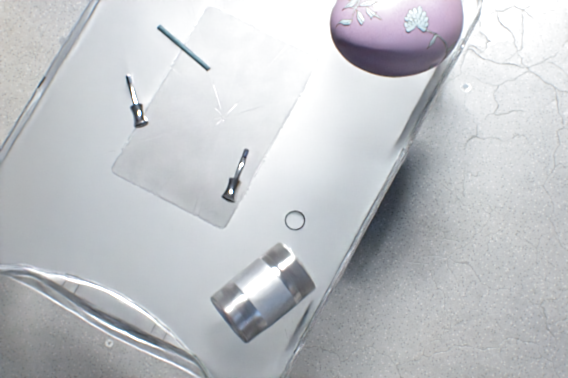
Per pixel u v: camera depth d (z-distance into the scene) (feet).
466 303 5.488
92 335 5.474
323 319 5.479
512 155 5.629
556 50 5.732
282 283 4.813
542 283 5.504
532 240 5.545
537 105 5.677
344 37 4.839
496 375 5.420
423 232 5.557
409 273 5.519
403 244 5.547
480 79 5.706
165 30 5.222
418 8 4.833
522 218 5.567
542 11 5.773
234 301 4.801
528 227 5.558
